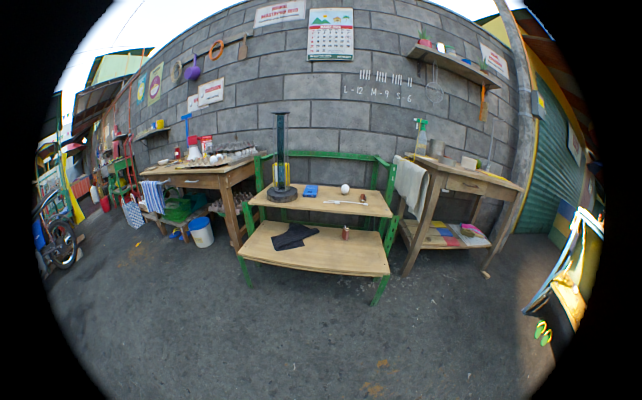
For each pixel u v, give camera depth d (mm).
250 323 615
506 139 746
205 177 770
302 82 928
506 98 583
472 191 619
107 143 1424
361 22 659
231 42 791
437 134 922
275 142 1131
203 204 1328
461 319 535
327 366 456
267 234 853
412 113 903
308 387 367
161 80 930
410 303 717
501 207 936
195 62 837
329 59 822
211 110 1069
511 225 804
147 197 826
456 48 567
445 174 622
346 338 577
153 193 793
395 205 1195
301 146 1121
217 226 1348
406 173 774
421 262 1004
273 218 1404
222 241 1163
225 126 1118
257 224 1426
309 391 350
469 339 408
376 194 927
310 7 631
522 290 473
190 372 297
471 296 647
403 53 721
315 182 1217
